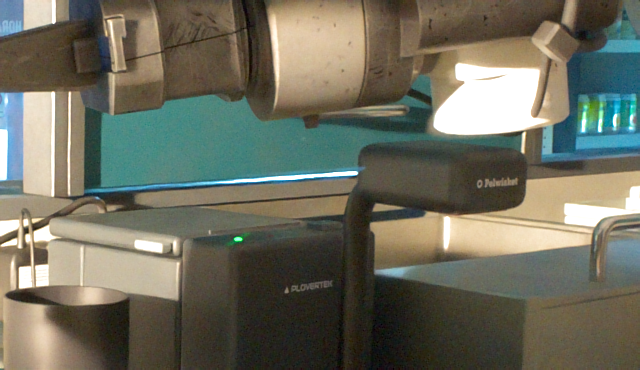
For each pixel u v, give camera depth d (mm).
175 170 1347
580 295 1109
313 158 1451
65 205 1296
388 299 1155
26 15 1268
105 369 997
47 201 1284
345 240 1026
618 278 1178
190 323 1059
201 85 707
